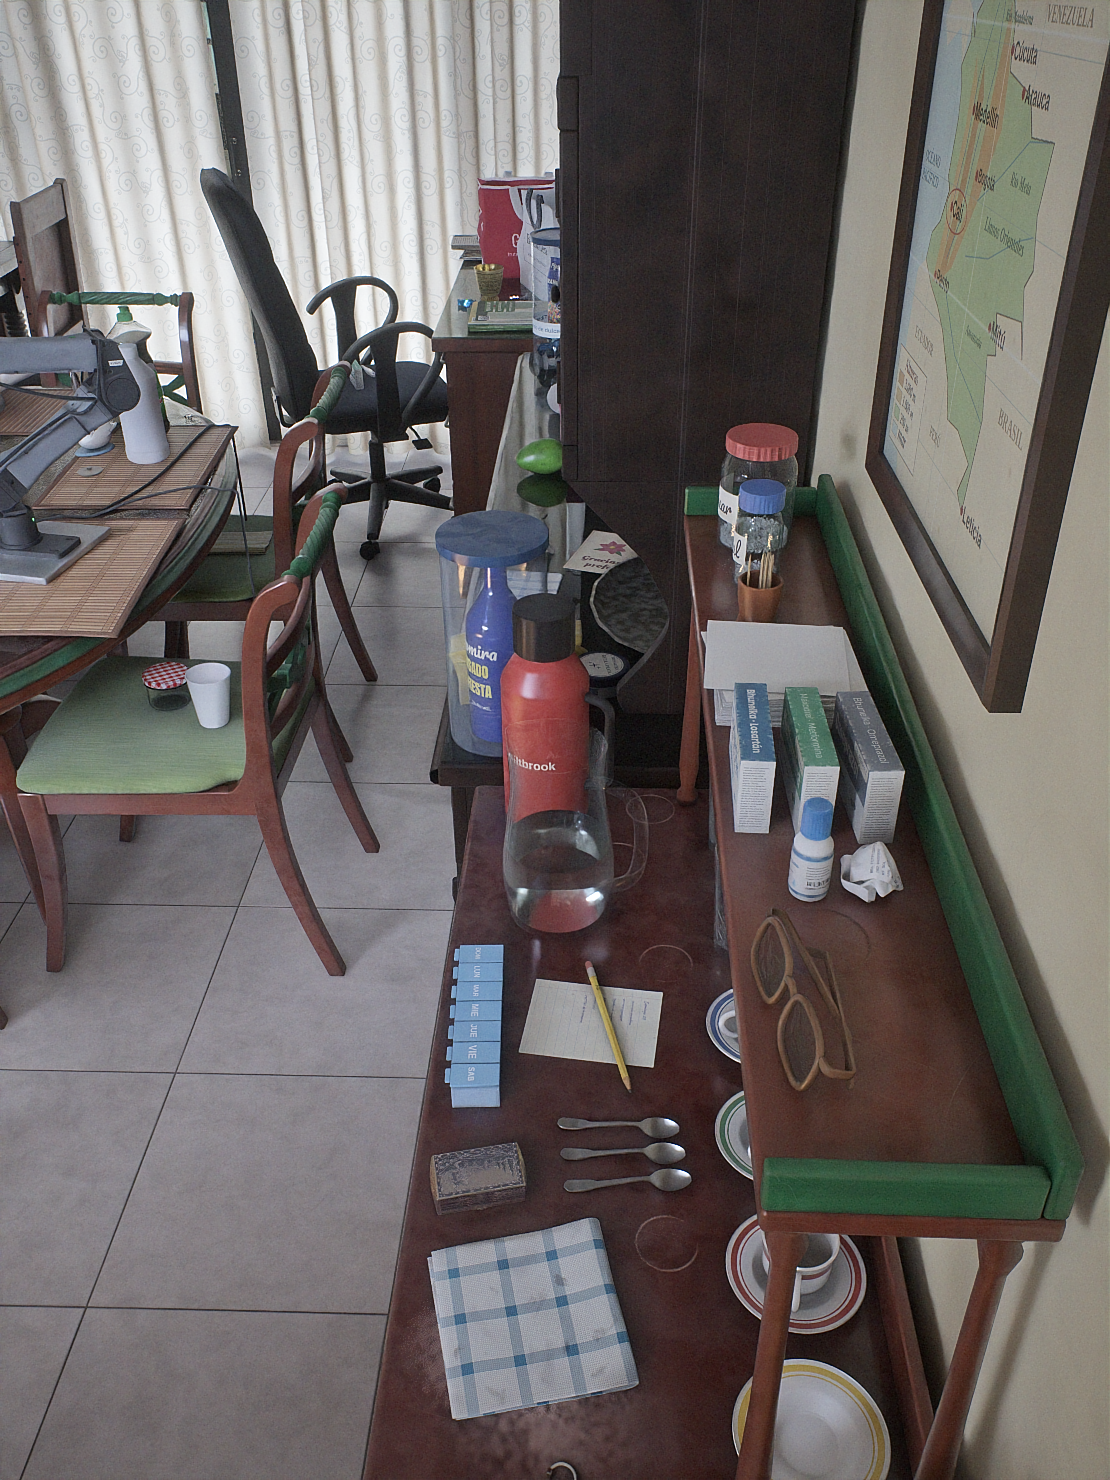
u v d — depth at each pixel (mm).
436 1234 1063
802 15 1303
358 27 3947
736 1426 913
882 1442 904
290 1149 2119
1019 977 774
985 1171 631
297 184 4194
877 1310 1004
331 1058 2283
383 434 3785
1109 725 642
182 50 4062
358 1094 2214
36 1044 2319
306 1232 1988
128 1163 2100
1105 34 634
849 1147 680
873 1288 1020
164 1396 1777
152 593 2187
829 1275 997
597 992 1283
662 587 1663
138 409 2547
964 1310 883
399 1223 2000
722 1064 1214
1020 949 772
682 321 1474
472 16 3980
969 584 848
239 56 4048
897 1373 945
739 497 1182
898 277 1048
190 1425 1743
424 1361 973
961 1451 889
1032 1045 679
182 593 2813
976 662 801
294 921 2589
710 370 1504
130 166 4233
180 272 4443
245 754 2260
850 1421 920
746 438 1239
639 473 1578
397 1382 959
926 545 943
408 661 3466
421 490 4132
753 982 783
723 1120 1138
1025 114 753
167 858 2762
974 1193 632
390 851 2776
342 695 3321
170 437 2741
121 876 2713
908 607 1069
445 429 4638
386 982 2441
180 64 4070
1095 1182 654
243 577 2852
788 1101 706
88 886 2687
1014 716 790
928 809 871
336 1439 1725
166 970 2475
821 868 827
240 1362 1816
